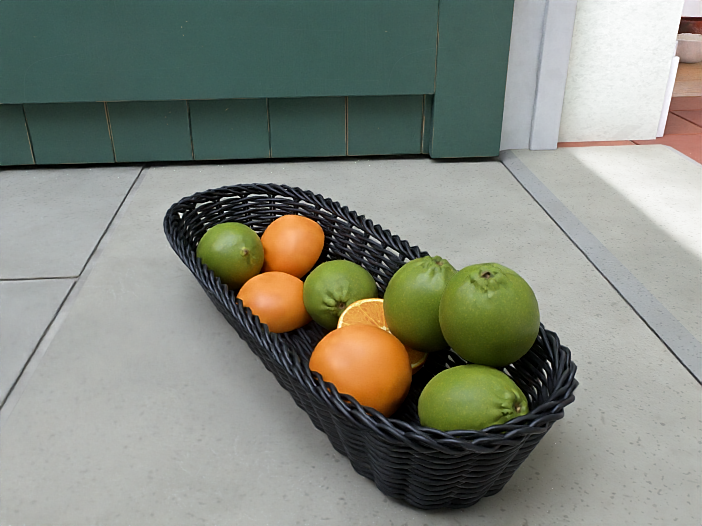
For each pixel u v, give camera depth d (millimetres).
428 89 935
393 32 898
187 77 903
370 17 887
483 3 890
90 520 401
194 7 865
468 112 954
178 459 445
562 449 452
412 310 454
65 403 498
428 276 454
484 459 364
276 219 643
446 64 922
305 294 543
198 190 895
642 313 605
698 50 1618
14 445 459
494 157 1013
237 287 612
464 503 392
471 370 410
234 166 983
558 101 994
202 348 562
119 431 470
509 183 912
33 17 856
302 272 618
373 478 413
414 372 489
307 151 984
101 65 888
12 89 893
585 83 1038
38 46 872
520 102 1002
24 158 957
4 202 858
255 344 496
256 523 398
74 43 874
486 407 391
